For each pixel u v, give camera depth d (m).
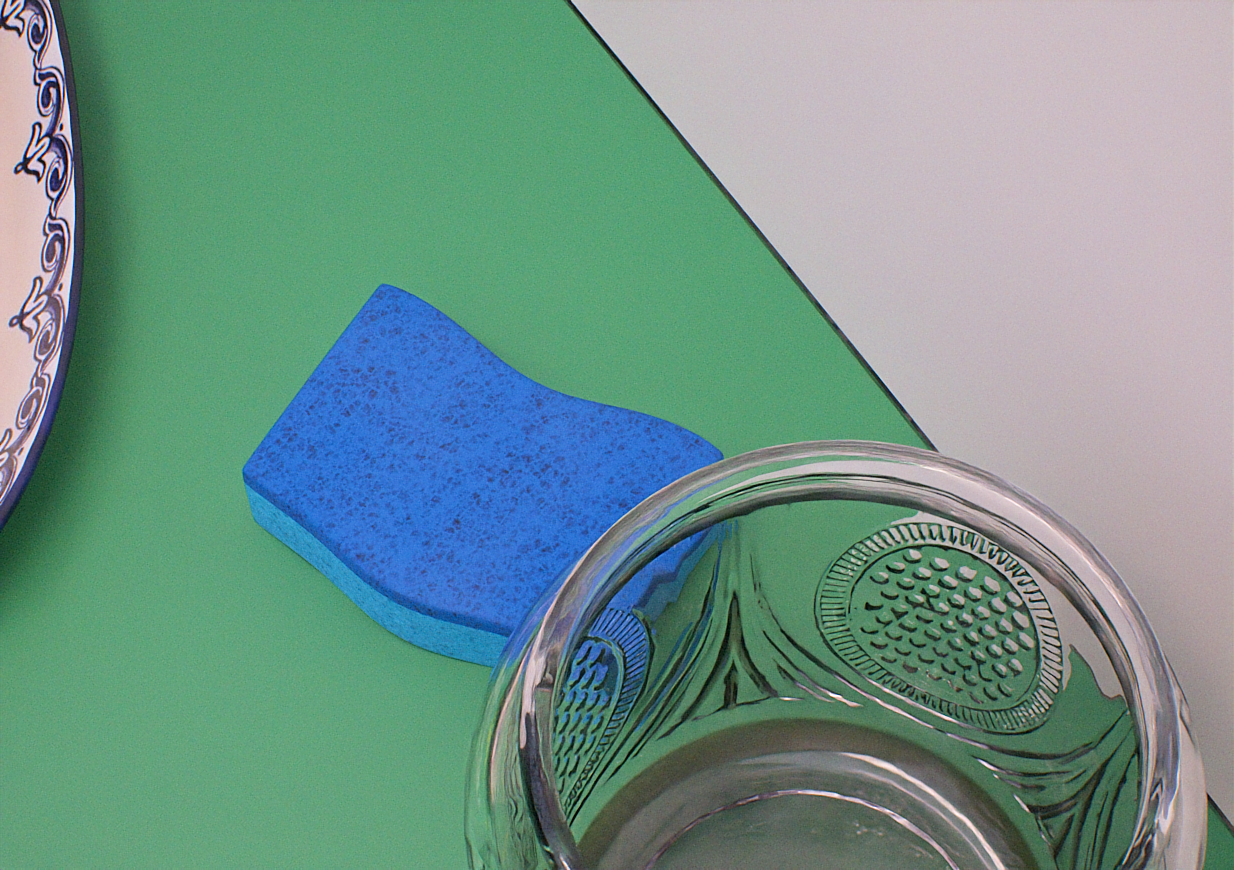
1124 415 0.531
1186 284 0.482
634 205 0.670
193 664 0.598
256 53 0.697
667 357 0.644
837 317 0.646
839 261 0.628
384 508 0.590
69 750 0.586
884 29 0.545
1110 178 0.489
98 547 0.615
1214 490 0.511
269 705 0.593
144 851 0.573
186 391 0.639
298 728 0.590
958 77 0.525
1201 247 0.470
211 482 0.625
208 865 0.571
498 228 0.665
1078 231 0.511
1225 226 0.459
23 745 0.586
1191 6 0.433
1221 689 0.549
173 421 0.634
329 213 0.668
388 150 0.679
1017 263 0.542
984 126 0.526
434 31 0.701
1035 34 0.488
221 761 0.585
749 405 0.637
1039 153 0.510
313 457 0.597
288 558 0.614
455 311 0.652
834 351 0.646
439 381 0.608
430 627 0.586
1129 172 0.481
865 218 0.602
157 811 0.578
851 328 0.642
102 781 0.582
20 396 0.616
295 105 0.687
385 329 0.616
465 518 0.589
